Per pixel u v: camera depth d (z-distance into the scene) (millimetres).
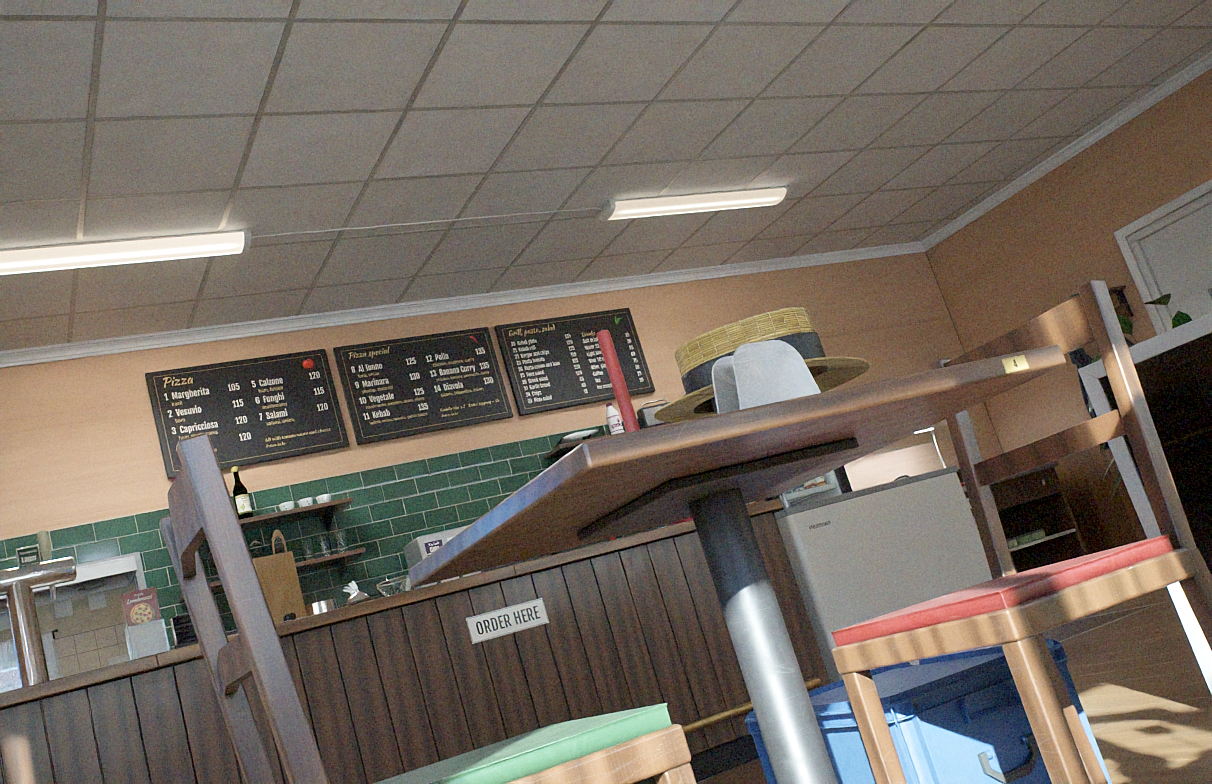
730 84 5302
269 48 3978
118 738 3383
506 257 6602
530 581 4104
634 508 1496
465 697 3863
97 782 3322
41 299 5347
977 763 1929
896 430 1618
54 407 5847
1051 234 7950
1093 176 7602
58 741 3315
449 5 4046
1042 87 6508
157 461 5973
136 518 5832
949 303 8838
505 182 5611
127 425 5970
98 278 5311
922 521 5001
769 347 1418
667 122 5496
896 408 1391
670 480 1417
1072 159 7720
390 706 3748
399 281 6469
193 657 3499
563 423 7077
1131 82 6860
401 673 3799
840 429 1426
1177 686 3146
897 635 1672
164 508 5906
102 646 11887
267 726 3568
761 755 2376
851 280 8529
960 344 8789
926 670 2292
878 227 8212
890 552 4868
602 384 7246
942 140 6856
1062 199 7833
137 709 3431
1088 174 7632
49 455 5760
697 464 1349
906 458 8168
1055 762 1451
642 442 1177
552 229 6393
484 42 4345
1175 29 6257
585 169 5743
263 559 3935
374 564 6273
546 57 4584
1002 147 7314
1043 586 1534
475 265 6579
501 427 6887
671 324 7685
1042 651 1948
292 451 6254
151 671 3482
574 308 7398
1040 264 8065
